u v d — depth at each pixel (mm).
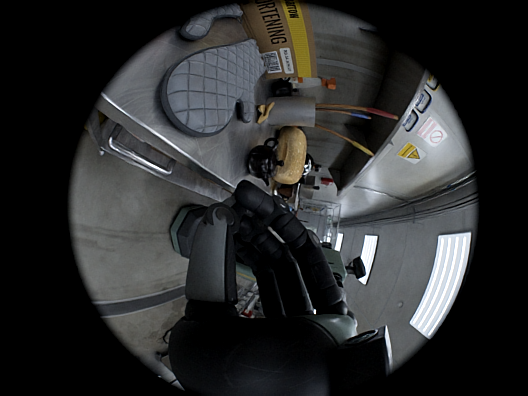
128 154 72
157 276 595
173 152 107
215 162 175
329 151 910
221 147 178
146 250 534
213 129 125
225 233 54
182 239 740
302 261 67
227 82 101
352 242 3362
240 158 243
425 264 492
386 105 226
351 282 2512
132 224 426
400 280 873
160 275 630
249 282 3035
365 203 1869
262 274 87
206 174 182
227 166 208
